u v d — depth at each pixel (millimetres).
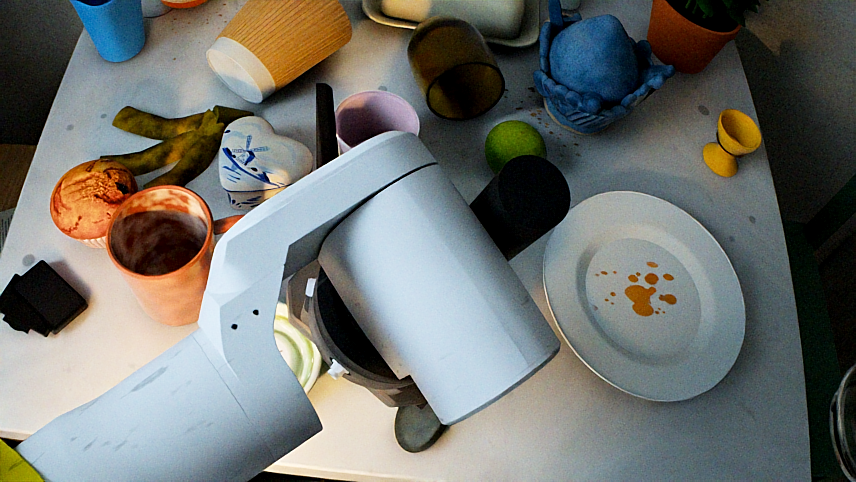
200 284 581
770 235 643
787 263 633
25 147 1053
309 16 632
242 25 633
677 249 629
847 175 952
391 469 594
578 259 624
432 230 308
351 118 646
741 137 634
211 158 680
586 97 594
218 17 742
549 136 680
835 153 916
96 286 651
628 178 664
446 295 308
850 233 1093
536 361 309
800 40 735
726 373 584
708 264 618
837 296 1148
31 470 294
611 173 666
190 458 300
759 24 739
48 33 981
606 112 602
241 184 631
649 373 591
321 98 489
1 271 662
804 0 668
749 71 827
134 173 681
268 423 306
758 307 621
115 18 655
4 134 1239
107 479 294
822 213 910
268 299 302
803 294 934
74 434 301
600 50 574
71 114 711
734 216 650
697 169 666
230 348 301
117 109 709
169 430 298
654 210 634
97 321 641
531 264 640
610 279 627
